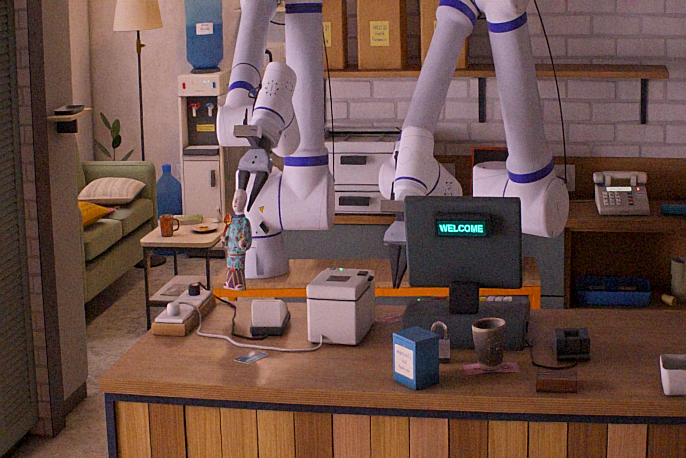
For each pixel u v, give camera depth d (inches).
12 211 204.98
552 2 184.38
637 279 185.34
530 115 151.82
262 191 163.29
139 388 119.25
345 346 126.75
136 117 342.36
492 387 113.97
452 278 125.69
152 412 120.37
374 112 193.09
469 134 190.55
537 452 112.71
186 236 269.54
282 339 129.60
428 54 149.44
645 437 110.22
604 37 183.60
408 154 138.16
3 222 200.98
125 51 339.88
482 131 189.97
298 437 117.53
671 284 180.60
